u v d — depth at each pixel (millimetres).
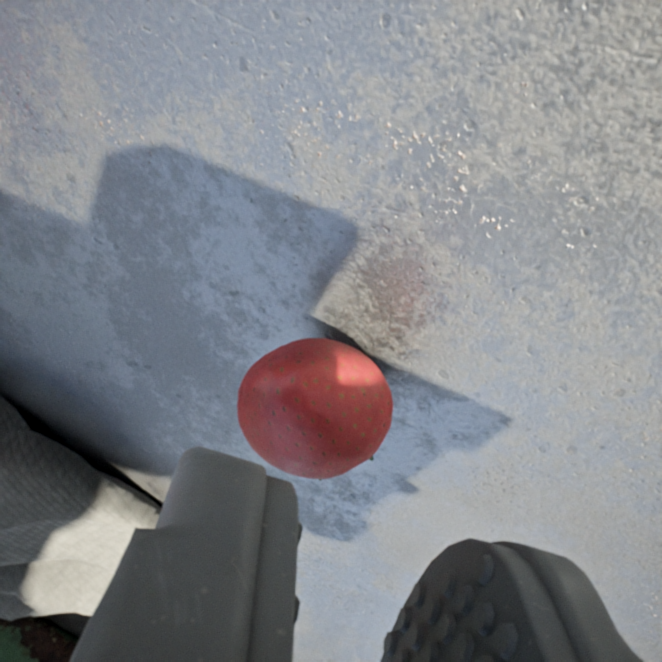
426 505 128
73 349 146
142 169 104
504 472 113
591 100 72
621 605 123
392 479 128
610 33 67
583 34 68
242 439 141
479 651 60
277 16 80
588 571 121
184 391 138
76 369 151
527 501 116
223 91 89
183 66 90
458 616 66
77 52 95
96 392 154
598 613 58
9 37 99
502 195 82
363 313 104
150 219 111
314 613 179
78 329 140
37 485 158
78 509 160
